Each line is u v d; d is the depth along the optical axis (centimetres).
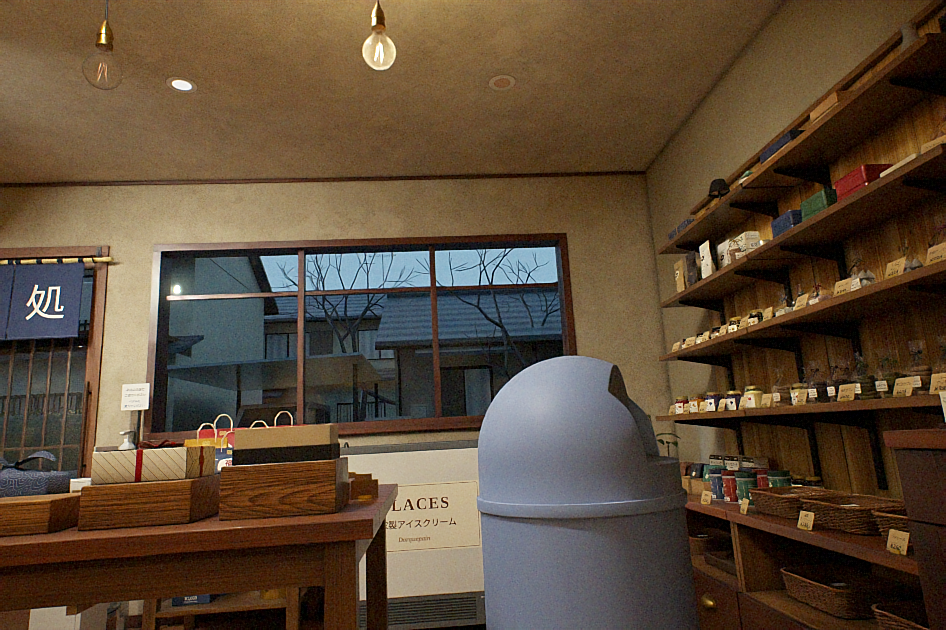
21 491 137.7
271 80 277.4
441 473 289.5
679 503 126.5
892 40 182.4
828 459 222.1
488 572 131.6
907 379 145.1
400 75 278.5
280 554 110.5
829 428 220.7
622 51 269.8
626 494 120.2
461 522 285.6
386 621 169.9
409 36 251.9
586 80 290.6
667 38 262.6
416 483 287.8
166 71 267.4
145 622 271.7
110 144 328.1
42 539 106.7
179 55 257.0
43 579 107.3
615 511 118.3
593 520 118.5
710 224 272.2
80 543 104.1
